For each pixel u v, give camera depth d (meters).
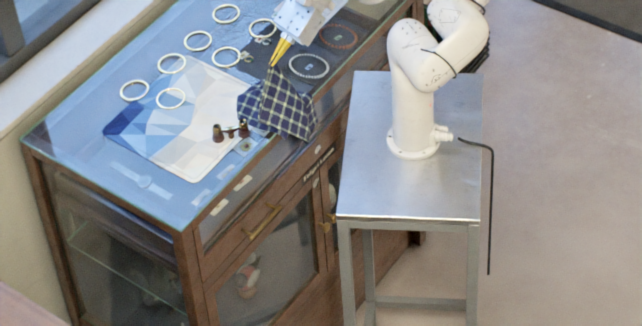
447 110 3.087
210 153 3.015
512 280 3.928
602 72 4.544
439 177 2.936
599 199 4.132
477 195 2.890
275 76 3.038
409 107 2.894
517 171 4.241
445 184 2.920
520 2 4.840
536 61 4.607
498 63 4.613
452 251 4.023
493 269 3.963
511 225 4.081
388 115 3.088
